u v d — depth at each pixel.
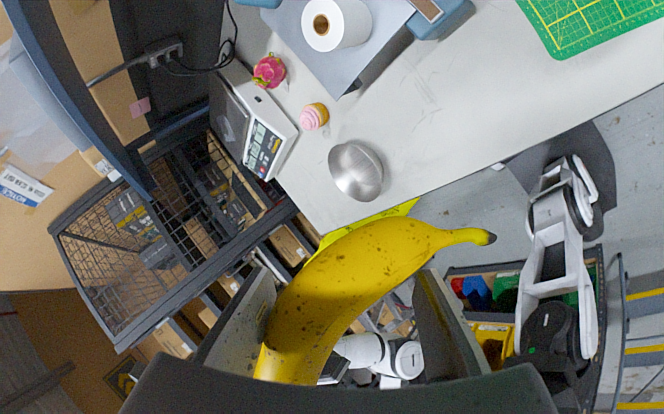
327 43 0.238
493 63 0.218
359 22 0.221
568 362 0.185
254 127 0.589
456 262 1.696
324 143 0.566
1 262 0.287
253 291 0.084
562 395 0.150
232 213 1.222
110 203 0.707
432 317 0.072
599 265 0.658
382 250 0.085
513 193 1.059
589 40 0.108
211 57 0.645
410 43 0.279
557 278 0.336
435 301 0.075
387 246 0.085
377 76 0.354
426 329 0.077
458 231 0.094
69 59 0.214
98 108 0.397
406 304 2.725
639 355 0.305
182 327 1.828
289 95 0.542
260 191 0.973
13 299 0.920
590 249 0.791
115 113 0.504
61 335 1.224
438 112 0.321
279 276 2.284
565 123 0.188
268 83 0.438
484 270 1.416
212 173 1.129
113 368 1.451
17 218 0.325
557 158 0.669
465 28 0.213
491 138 0.282
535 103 0.207
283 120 0.575
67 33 0.193
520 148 0.256
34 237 0.442
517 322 0.354
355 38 0.238
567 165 0.547
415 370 0.354
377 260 0.084
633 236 0.540
